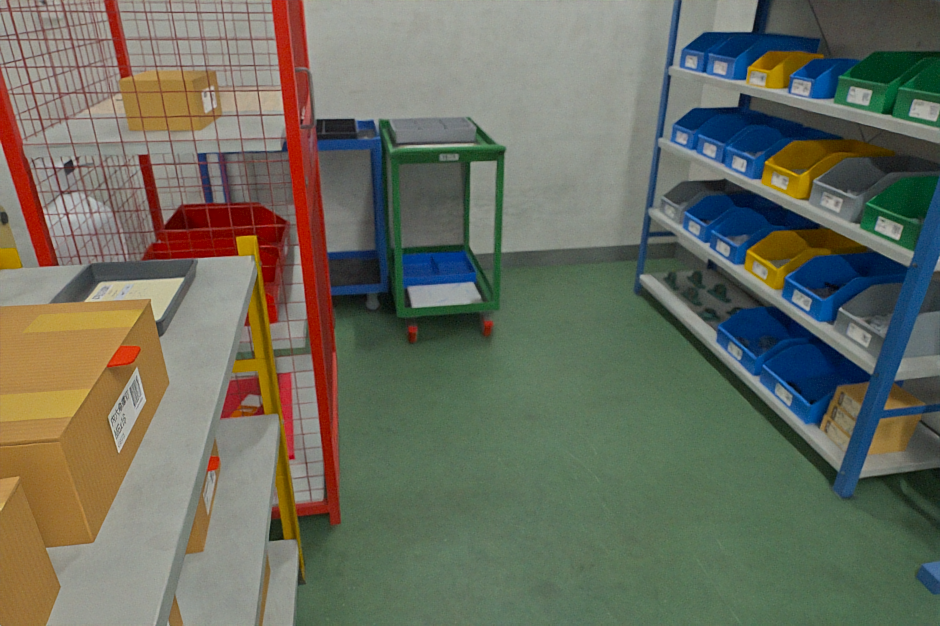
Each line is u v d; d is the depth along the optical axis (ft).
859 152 7.103
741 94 10.051
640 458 7.244
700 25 10.833
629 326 10.099
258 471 4.414
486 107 10.766
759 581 5.748
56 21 9.101
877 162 6.957
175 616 3.245
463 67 10.414
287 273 6.640
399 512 6.450
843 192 6.527
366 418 7.852
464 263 11.151
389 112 10.507
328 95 10.216
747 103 10.064
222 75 9.804
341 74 10.115
